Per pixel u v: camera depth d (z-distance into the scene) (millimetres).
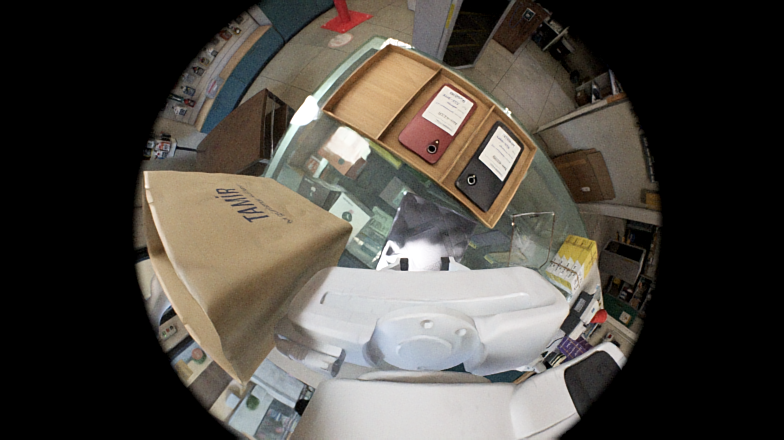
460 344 64
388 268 147
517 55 813
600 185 639
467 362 67
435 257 215
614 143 310
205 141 624
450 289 97
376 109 214
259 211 121
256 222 102
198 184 75
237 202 105
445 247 212
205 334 50
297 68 906
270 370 1848
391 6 695
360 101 210
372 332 66
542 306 58
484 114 211
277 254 89
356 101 210
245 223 91
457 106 201
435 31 537
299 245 115
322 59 900
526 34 464
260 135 664
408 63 192
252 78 832
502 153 214
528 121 1011
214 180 100
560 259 244
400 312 67
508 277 98
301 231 139
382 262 216
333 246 181
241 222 88
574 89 802
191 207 54
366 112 215
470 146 224
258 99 602
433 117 207
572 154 737
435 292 96
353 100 209
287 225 133
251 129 648
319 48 857
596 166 580
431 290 98
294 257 100
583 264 181
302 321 70
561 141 778
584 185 817
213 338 55
